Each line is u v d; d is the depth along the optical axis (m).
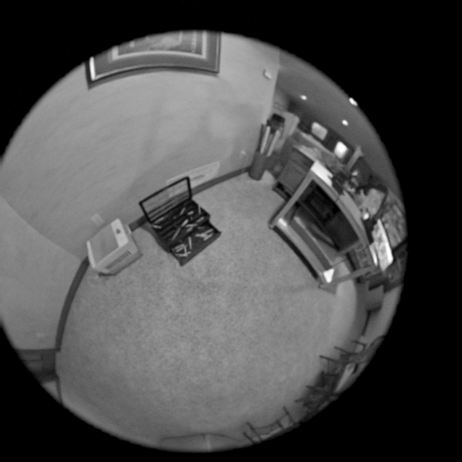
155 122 0.472
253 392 0.405
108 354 0.565
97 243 0.725
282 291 0.843
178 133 0.622
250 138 1.005
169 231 0.967
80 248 0.747
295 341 0.613
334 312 0.644
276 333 0.684
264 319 0.752
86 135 0.280
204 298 0.844
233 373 0.550
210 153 0.937
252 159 1.382
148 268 0.935
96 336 0.626
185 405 0.365
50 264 0.483
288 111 2.113
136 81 0.172
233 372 0.555
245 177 1.481
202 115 0.568
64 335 0.518
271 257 0.982
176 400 0.398
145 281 0.889
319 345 0.508
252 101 0.542
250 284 0.885
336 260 0.938
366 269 0.253
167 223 0.956
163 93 0.315
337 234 0.772
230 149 1.019
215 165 1.098
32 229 0.285
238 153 1.134
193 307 0.814
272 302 0.809
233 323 0.756
